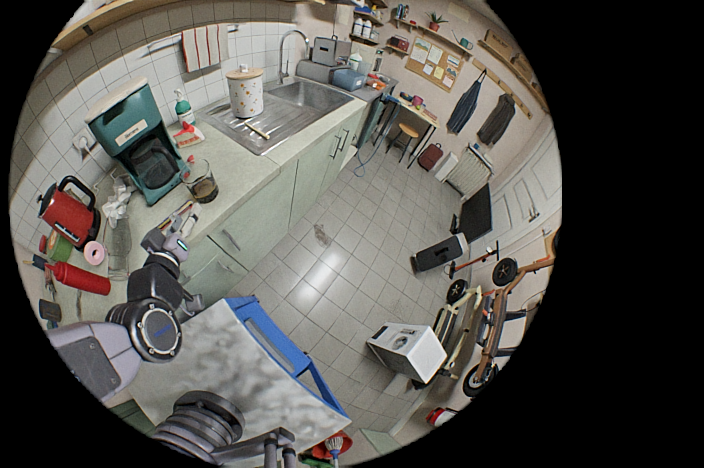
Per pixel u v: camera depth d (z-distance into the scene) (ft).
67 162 0.866
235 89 1.746
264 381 0.809
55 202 0.505
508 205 2.326
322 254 3.993
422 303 3.035
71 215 0.698
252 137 1.888
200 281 1.744
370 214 4.697
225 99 2.530
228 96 2.608
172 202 1.323
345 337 2.782
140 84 0.652
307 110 2.304
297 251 4.024
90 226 0.939
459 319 2.307
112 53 0.735
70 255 0.771
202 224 1.227
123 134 0.737
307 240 4.200
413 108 4.532
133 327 0.190
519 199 1.777
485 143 3.364
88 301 0.605
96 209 1.107
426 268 3.154
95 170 1.336
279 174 1.785
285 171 1.857
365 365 2.279
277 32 2.290
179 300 0.404
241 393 0.708
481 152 3.707
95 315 0.563
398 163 6.174
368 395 1.700
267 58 2.634
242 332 1.076
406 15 2.571
